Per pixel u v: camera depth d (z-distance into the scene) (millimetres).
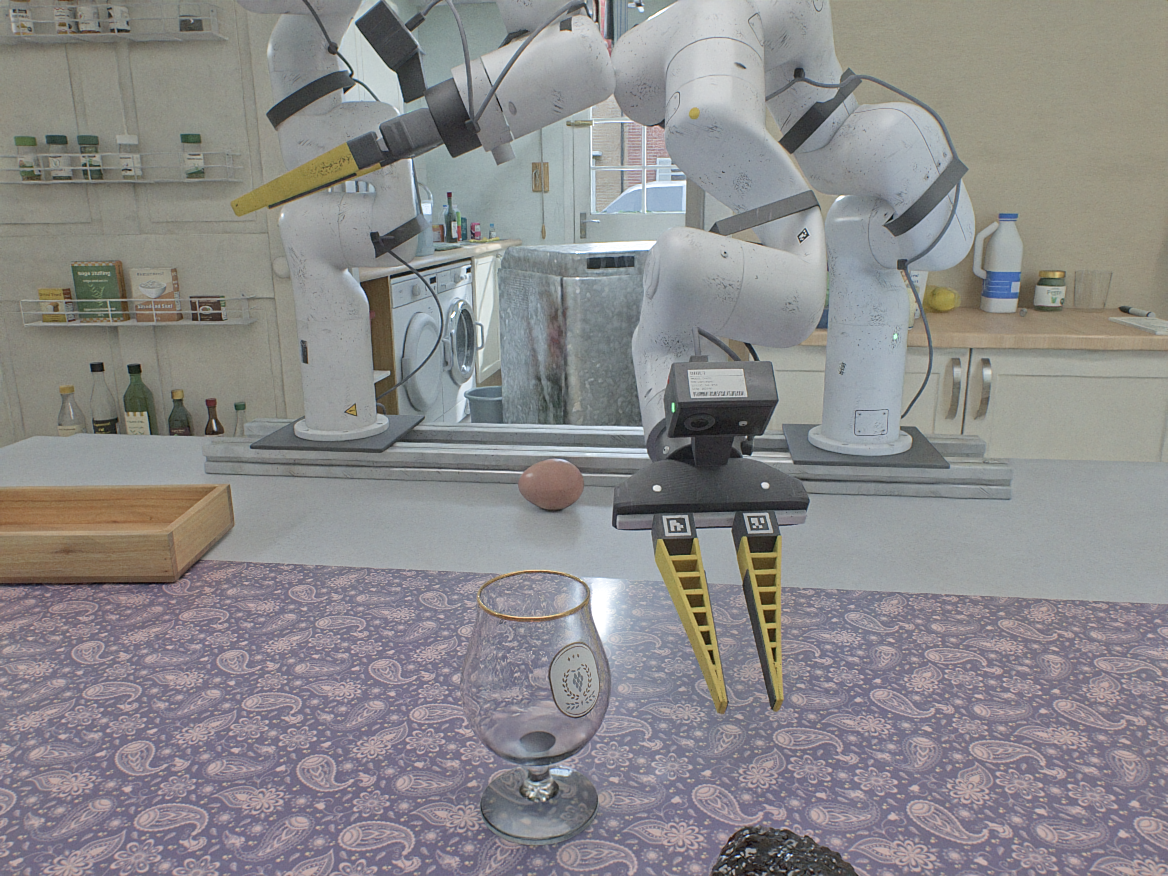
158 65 2109
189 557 866
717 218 2184
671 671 675
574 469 1015
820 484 1074
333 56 1059
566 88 761
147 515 966
